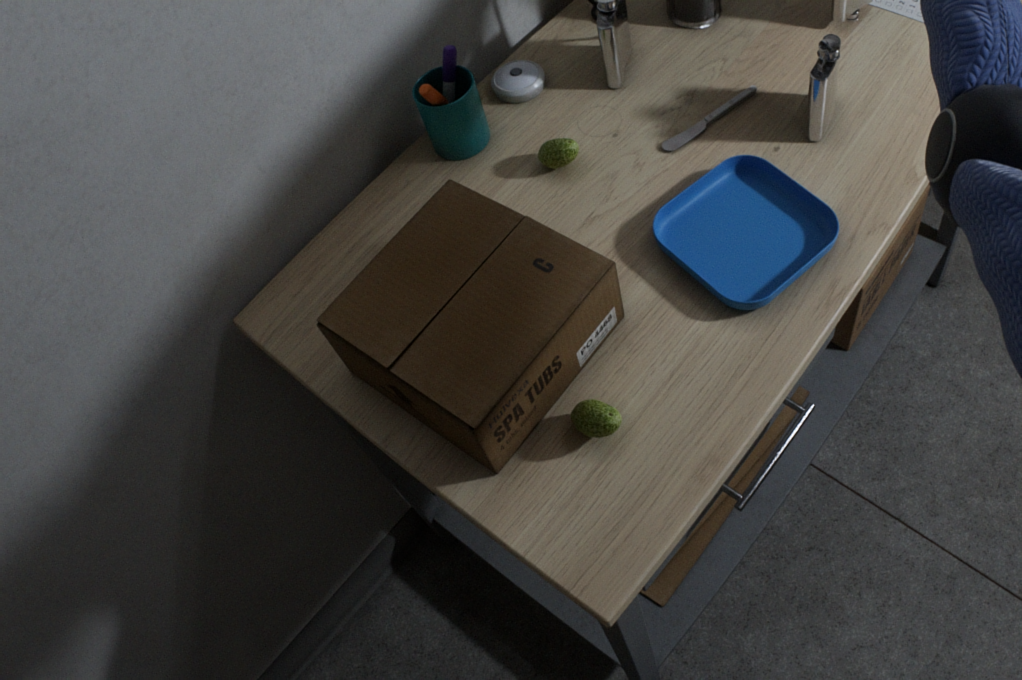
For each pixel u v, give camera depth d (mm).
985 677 1384
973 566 1498
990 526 1529
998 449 1603
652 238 981
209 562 1281
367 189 1112
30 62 686
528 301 838
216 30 835
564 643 1602
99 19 721
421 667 1630
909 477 1621
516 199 1050
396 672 1633
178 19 791
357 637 1686
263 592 1441
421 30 1068
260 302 1050
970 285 1807
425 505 1568
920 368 1734
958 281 1818
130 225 878
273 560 1417
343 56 993
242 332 1056
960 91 555
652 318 927
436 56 1116
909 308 1637
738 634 1542
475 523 851
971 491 1574
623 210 1009
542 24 1248
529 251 868
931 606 1481
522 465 869
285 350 1004
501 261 868
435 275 876
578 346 873
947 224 1640
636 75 1125
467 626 1657
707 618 1571
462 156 1097
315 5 918
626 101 1102
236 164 954
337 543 1553
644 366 899
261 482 1289
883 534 1575
